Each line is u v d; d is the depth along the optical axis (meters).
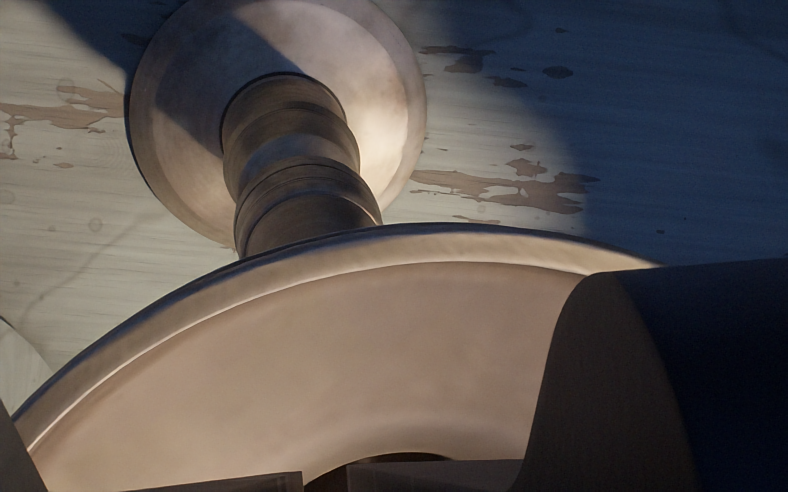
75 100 0.327
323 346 0.146
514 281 0.144
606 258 0.135
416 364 0.149
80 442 0.144
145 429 0.146
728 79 0.346
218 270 0.141
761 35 0.343
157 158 0.328
